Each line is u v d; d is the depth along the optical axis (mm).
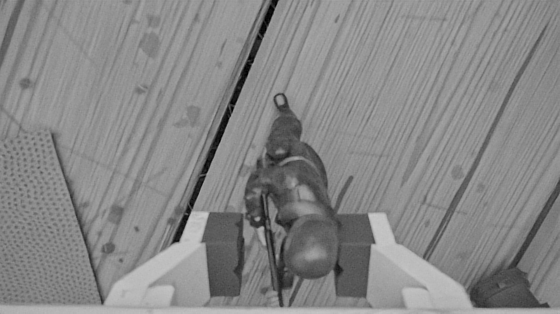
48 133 180
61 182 184
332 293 204
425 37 181
